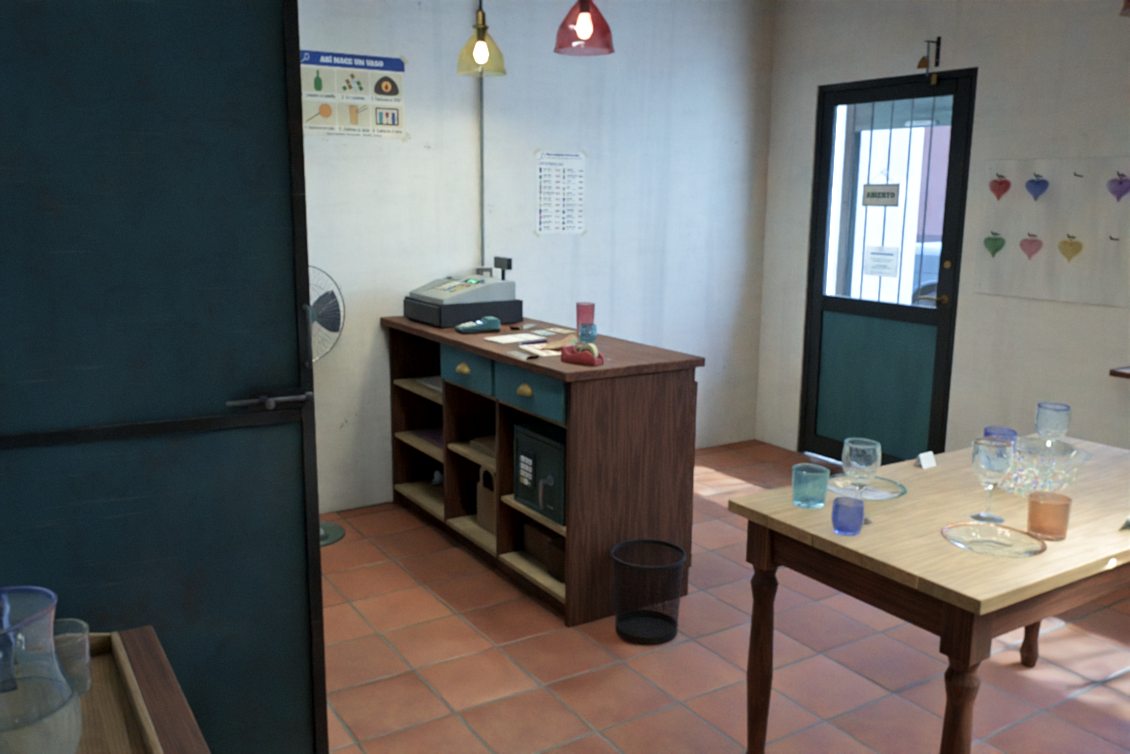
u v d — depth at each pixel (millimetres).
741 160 5530
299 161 2064
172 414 2051
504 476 3699
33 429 1937
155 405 2032
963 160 4572
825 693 2921
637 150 5129
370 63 4277
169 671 1408
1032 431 4386
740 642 3249
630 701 2866
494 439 4001
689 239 5420
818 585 3729
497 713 2793
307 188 4219
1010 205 4354
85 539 2016
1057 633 3337
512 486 3727
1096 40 3982
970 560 1972
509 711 2805
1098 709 2843
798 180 5453
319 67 4160
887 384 5094
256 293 2084
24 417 1926
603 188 5053
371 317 4477
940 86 4640
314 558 2232
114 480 2022
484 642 3234
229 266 2050
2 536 1946
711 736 2684
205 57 1959
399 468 4633
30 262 1884
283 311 2117
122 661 1363
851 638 3285
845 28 5073
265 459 2155
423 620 3395
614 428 3308
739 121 5474
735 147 5490
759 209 5666
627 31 4973
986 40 4399
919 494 2406
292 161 2057
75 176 1893
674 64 5167
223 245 2037
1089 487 2476
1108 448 2863
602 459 3302
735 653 3171
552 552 3529
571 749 2615
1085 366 4149
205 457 2096
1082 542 2080
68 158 1882
